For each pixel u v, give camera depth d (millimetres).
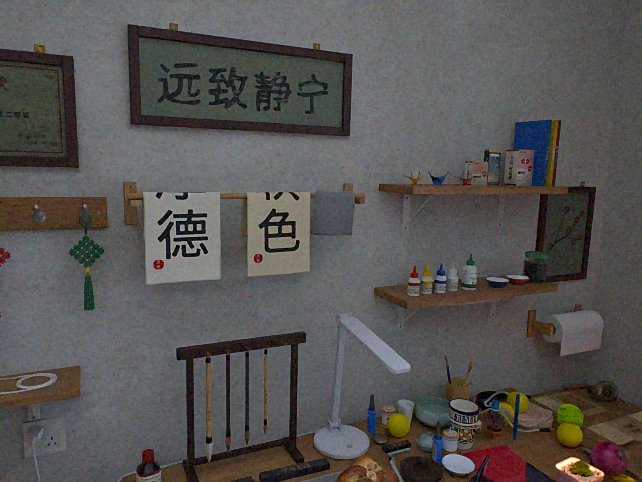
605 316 1888
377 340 1210
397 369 1089
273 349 1376
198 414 1311
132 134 1143
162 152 1176
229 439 1222
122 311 1191
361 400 1530
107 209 1144
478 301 1477
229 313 1306
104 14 1084
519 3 1562
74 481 1202
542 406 1637
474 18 1498
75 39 1067
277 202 1222
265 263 1227
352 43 1342
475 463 1304
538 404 1650
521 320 1778
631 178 1777
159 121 1146
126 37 1108
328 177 1370
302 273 1380
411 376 1600
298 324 1398
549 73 1659
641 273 1760
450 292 1449
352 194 1312
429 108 1478
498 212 1648
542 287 1551
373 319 1504
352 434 1400
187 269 1149
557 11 1634
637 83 1745
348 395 1507
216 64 1191
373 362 1528
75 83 1079
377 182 1439
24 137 1047
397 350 1561
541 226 1725
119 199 1151
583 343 1754
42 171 1077
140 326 1214
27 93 1038
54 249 1110
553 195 1742
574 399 1804
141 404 1243
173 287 1234
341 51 1331
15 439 1133
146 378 1239
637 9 1736
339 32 1321
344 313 1338
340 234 1311
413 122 1461
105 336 1183
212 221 1159
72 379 1091
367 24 1352
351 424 1492
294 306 1384
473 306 1670
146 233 1100
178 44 1149
